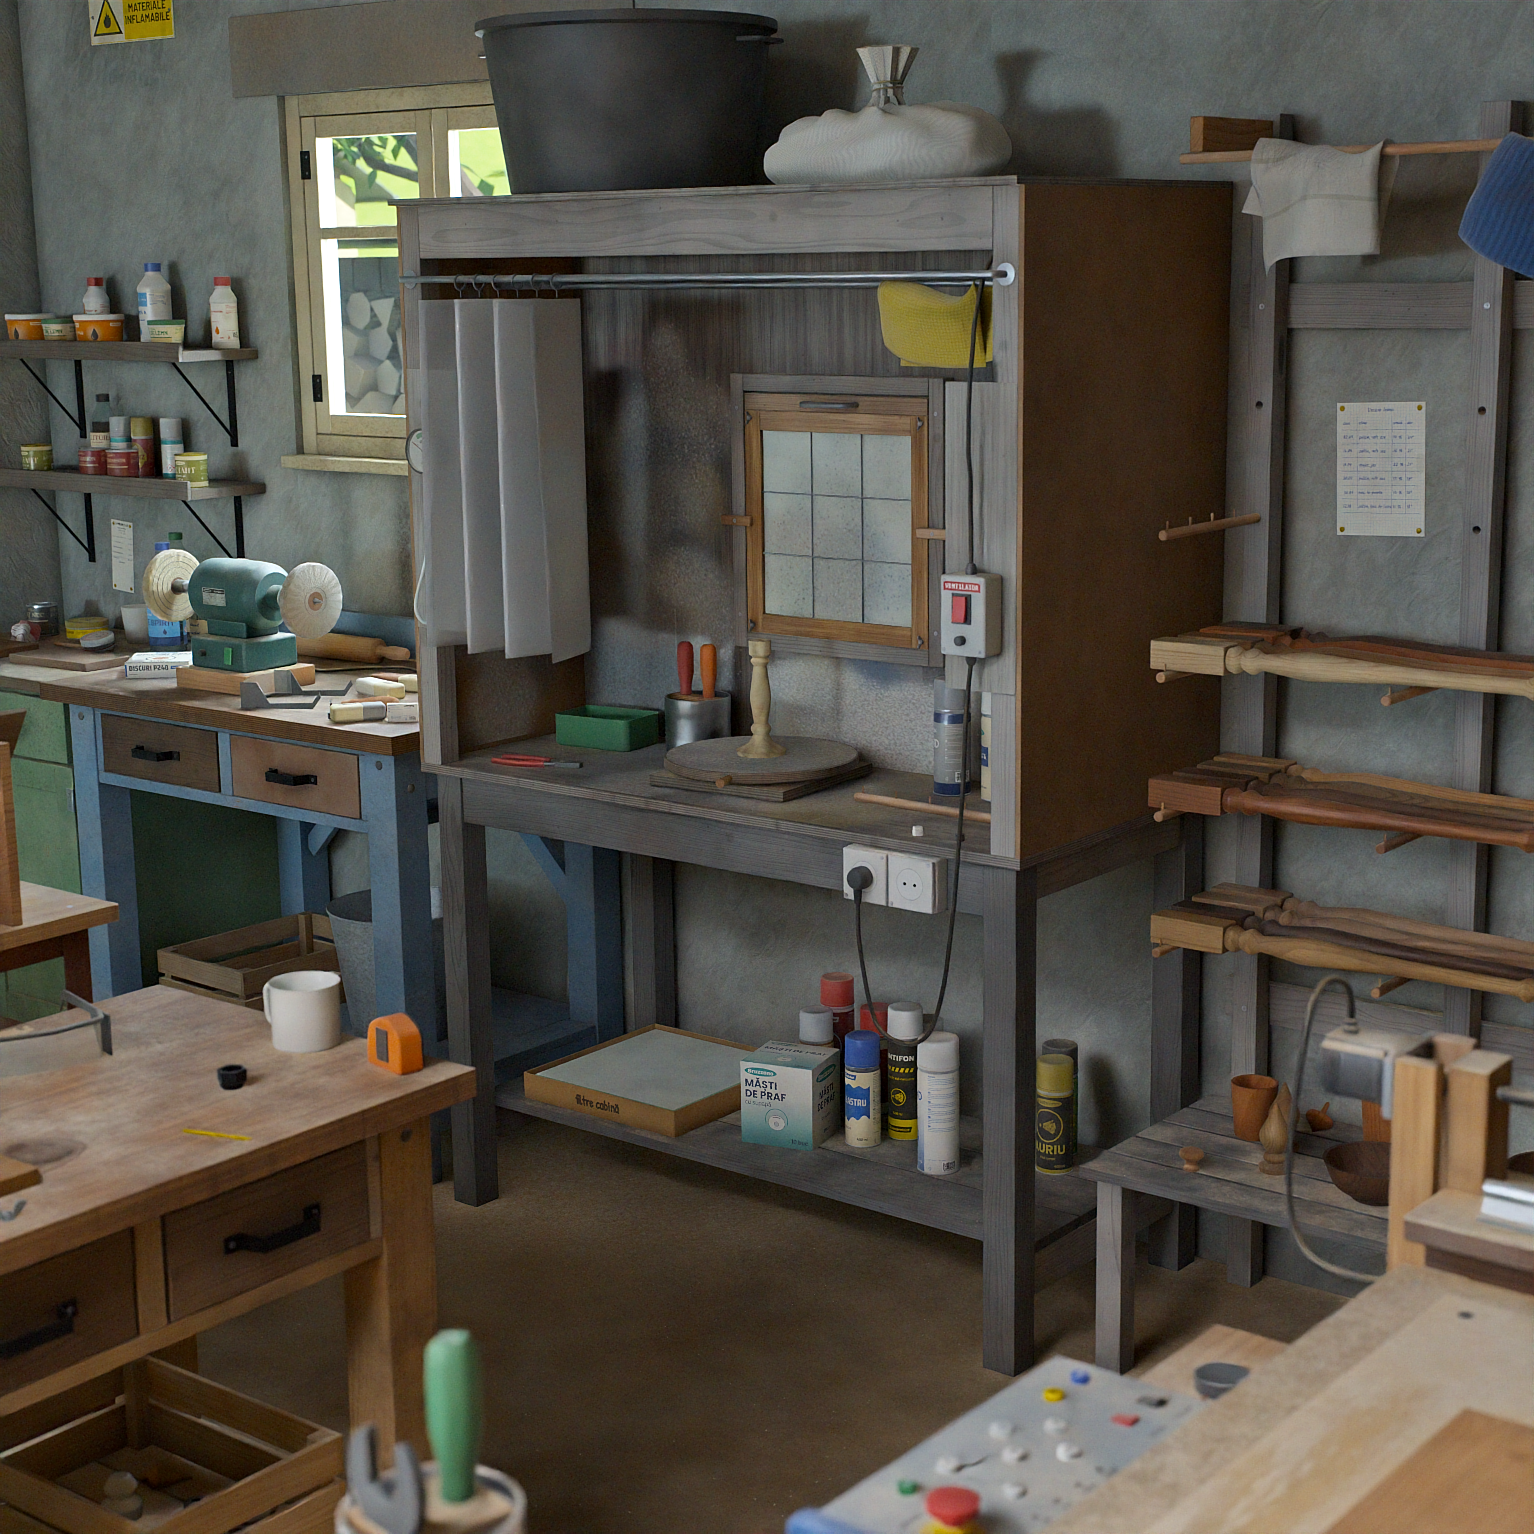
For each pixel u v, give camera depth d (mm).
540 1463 3673
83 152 5828
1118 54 4102
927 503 4221
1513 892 3909
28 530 6067
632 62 4087
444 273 4431
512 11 4911
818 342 4352
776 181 4013
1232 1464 1768
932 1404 3841
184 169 5614
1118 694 3906
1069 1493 1844
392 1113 2860
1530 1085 3945
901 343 3968
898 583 4299
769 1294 4255
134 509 5931
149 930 5516
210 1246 2724
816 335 4352
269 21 5351
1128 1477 1789
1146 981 4362
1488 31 3714
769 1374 3952
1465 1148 2194
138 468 5678
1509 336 3736
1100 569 3820
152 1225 2661
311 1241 2841
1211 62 4000
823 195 3760
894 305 3939
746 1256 4418
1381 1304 2076
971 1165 4287
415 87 5148
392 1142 2921
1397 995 4064
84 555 6083
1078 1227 4056
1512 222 3446
